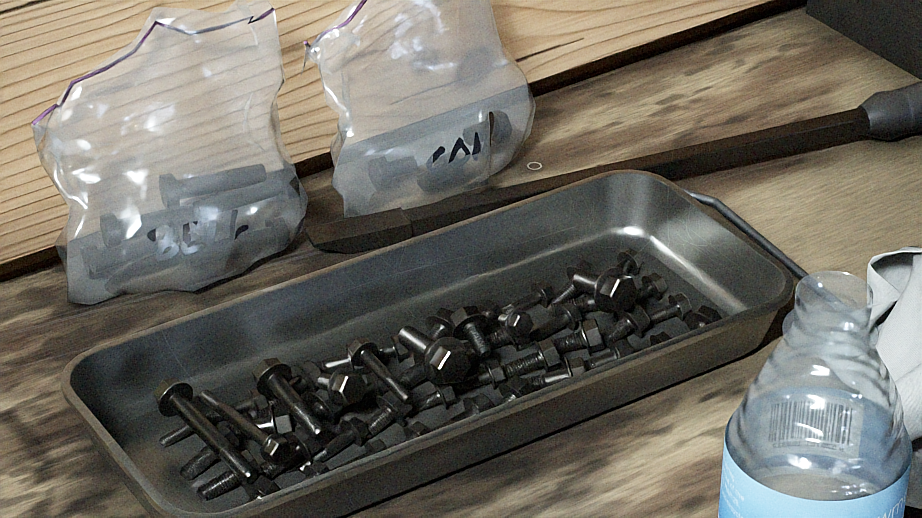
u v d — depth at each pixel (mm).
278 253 1173
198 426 1014
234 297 1141
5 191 1129
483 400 1044
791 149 1242
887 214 1204
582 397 1040
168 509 952
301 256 1171
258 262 1167
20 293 1144
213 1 1148
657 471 1030
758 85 1316
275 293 1084
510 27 1270
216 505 1005
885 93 1254
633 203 1174
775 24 1376
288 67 1195
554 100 1301
